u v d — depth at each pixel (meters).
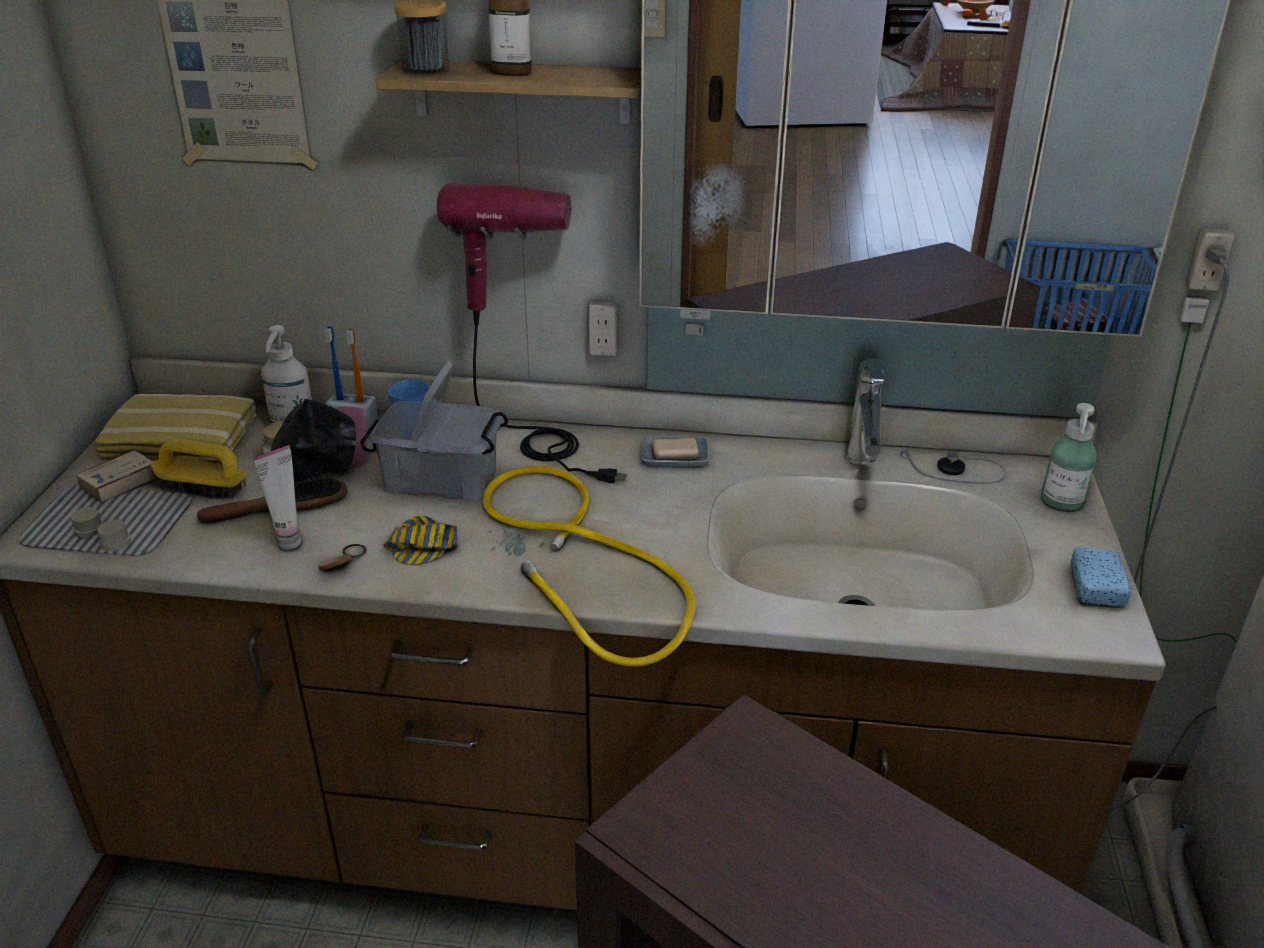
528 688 1.713
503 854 1.934
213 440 1.915
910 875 1.264
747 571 1.895
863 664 1.604
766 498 1.910
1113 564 1.650
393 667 1.725
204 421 1.952
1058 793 1.693
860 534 1.929
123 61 1.801
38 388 1.833
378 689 1.755
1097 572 1.634
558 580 1.670
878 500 1.902
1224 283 1.769
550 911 2.100
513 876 1.963
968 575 1.879
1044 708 1.606
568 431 2.023
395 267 1.938
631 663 1.567
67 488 1.861
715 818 1.331
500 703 1.738
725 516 1.862
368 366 2.052
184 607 1.714
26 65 1.739
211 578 1.670
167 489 1.865
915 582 1.889
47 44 1.785
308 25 1.734
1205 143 1.660
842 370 1.923
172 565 1.695
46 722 1.906
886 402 1.945
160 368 2.090
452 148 1.812
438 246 1.907
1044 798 1.702
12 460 1.781
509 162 1.812
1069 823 1.724
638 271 1.886
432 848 1.950
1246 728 1.925
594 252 1.878
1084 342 1.840
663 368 1.965
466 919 2.085
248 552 1.723
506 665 1.693
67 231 1.878
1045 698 1.596
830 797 1.357
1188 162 1.678
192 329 2.057
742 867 1.273
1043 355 1.861
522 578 1.673
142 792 1.971
